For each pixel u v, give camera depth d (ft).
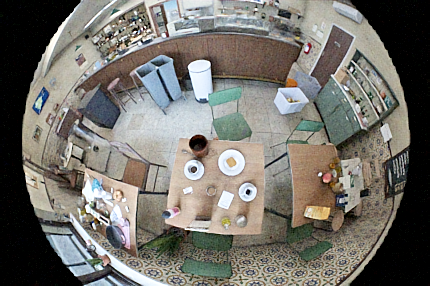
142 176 3.563
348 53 2.332
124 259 1.351
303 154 2.678
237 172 2.563
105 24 4.196
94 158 4.220
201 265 1.722
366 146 2.597
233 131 4.148
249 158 2.742
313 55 6.151
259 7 5.474
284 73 6.344
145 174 3.627
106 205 2.231
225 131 4.161
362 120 2.467
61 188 2.219
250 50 5.327
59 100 3.693
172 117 6.410
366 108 2.352
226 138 4.056
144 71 4.855
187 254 2.780
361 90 2.436
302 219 1.970
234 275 1.717
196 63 4.946
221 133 4.149
